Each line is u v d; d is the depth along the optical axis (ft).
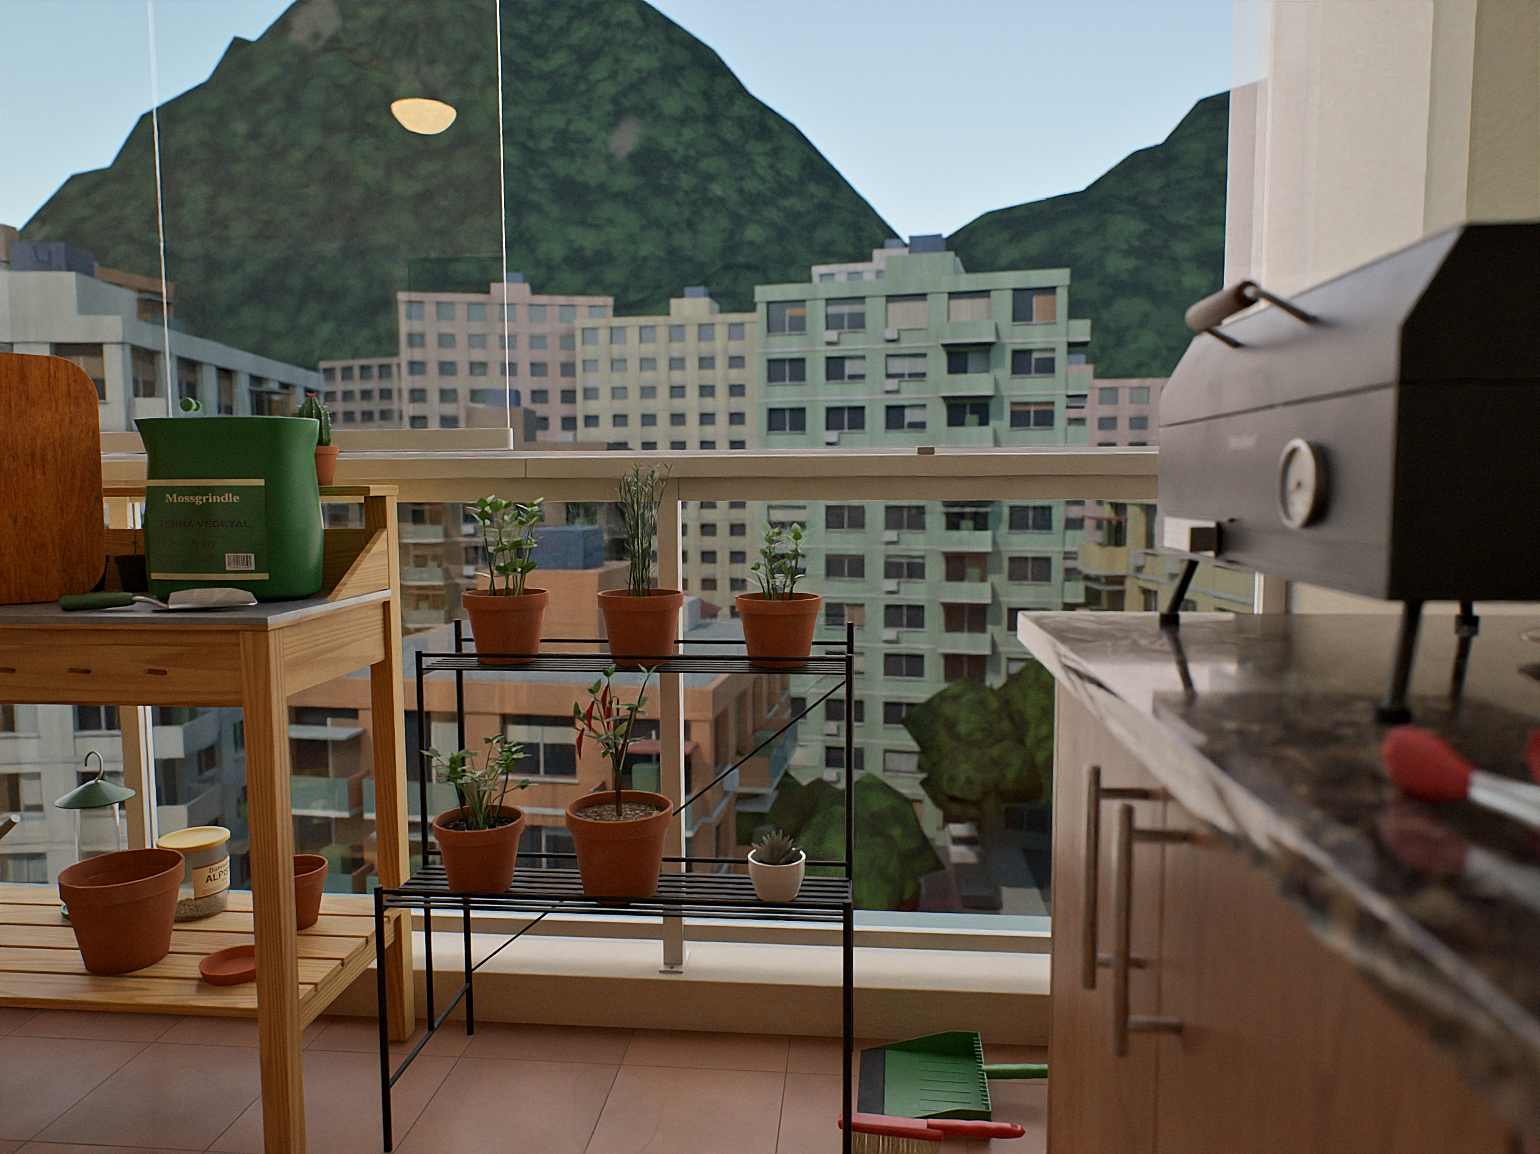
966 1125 5.268
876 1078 6.064
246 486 5.482
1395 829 1.375
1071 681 2.768
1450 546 1.900
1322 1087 1.563
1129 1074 2.676
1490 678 2.413
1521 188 4.044
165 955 5.757
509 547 5.994
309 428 5.673
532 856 5.840
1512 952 1.016
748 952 7.003
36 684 5.154
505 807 5.751
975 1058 6.284
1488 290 1.857
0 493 5.469
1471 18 4.378
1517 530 1.887
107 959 5.519
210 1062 6.302
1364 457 2.002
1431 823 1.398
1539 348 1.858
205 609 5.290
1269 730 1.922
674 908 5.289
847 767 5.640
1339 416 2.107
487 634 5.901
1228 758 1.730
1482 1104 1.162
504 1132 5.607
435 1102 5.882
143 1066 6.262
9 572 5.512
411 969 6.604
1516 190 4.074
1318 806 1.473
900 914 8.407
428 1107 5.835
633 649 5.837
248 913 6.339
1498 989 0.942
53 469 5.627
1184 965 2.227
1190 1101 2.184
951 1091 5.938
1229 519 2.691
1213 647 2.882
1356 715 2.041
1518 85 4.064
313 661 5.484
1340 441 2.102
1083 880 2.557
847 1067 5.172
